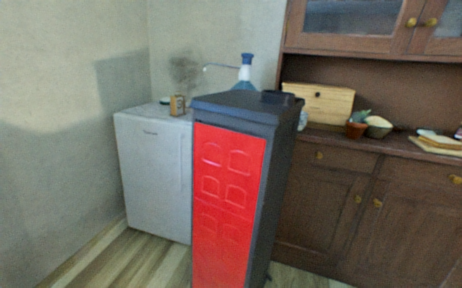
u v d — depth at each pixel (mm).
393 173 933
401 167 916
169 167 1149
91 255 1262
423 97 1127
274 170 650
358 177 983
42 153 951
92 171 1222
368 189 990
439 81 1087
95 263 1218
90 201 1247
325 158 997
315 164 1022
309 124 1083
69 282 1115
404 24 864
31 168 922
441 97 1107
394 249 1056
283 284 1184
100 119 1214
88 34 1059
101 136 1240
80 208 1190
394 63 1112
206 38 1365
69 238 1160
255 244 678
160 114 1178
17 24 800
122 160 1234
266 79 1346
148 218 1343
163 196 1238
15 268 942
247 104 611
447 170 872
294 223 1172
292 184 1095
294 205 1133
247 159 598
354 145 923
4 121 809
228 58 1369
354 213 1049
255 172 598
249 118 545
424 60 887
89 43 1071
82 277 1141
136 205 1334
